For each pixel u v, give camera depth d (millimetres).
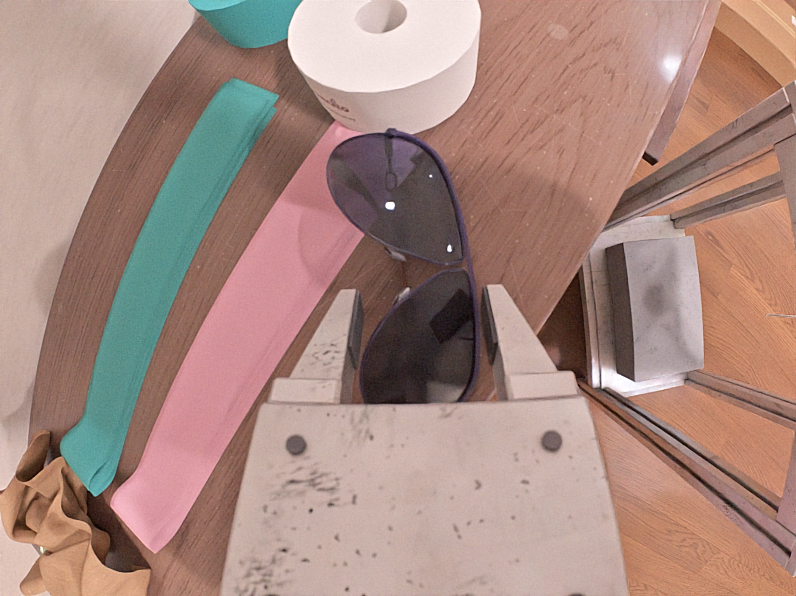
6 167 148
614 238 754
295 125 187
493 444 93
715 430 839
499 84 169
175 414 204
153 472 210
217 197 195
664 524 867
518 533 75
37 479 193
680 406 863
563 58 162
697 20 143
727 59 775
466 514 80
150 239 204
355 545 77
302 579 71
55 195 201
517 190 170
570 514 76
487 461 90
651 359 654
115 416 215
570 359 919
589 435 91
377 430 99
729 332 829
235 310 194
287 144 188
